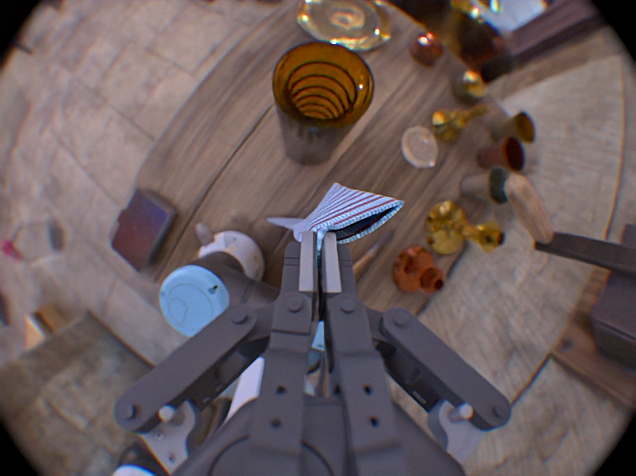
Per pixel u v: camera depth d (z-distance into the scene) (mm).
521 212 175
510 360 259
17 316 1194
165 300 247
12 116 891
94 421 697
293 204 447
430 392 66
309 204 450
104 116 1090
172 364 58
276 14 378
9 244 684
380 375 58
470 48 1014
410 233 474
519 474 126
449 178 464
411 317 78
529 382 214
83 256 1216
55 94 974
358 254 471
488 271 409
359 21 392
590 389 121
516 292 319
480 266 437
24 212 1086
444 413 57
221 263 312
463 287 449
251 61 395
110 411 832
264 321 79
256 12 1080
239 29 1095
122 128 1125
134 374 1191
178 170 417
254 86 405
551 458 108
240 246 400
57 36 833
